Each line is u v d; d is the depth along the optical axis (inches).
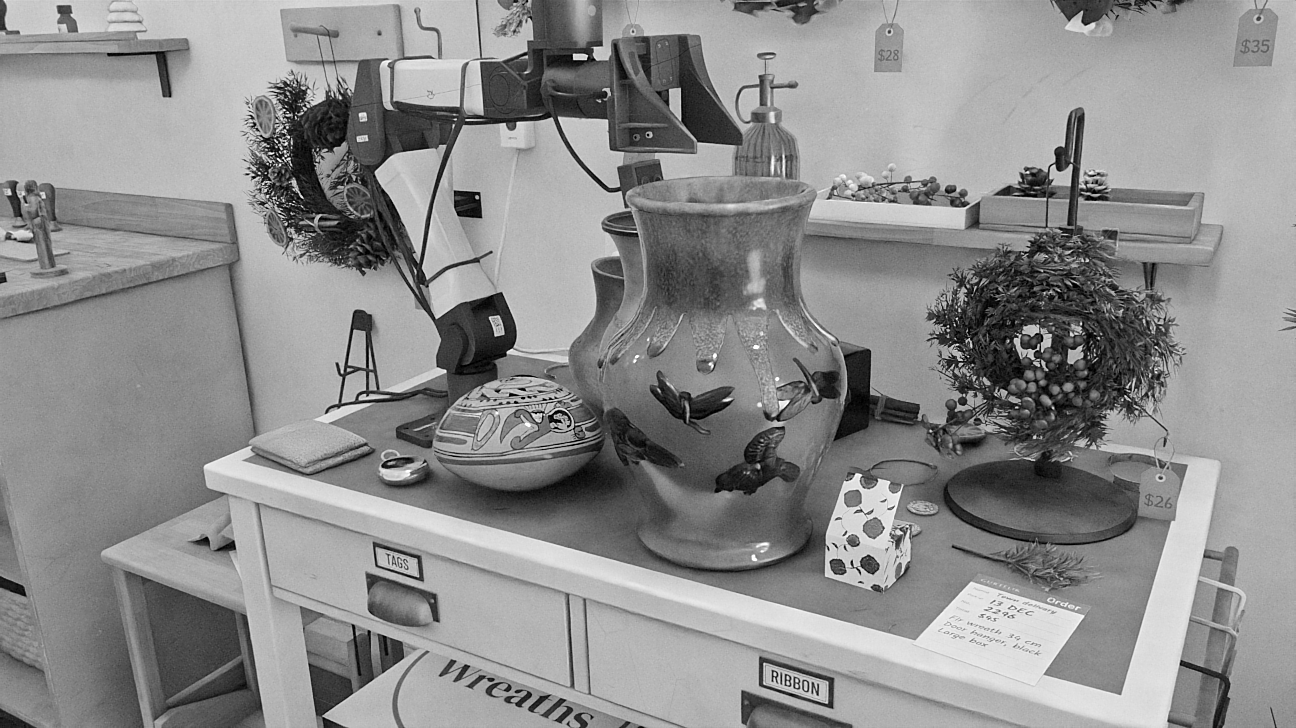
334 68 66.26
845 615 34.56
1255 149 42.27
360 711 53.15
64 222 84.51
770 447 34.76
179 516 68.70
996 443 47.78
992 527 39.57
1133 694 30.18
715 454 34.92
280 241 67.79
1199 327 45.12
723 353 34.82
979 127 47.44
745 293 34.89
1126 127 44.41
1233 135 42.52
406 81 47.99
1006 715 30.85
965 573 36.90
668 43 40.11
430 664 56.87
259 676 51.60
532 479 41.64
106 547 70.49
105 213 81.37
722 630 35.35
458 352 49.50
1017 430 40.64
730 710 37.18
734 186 39.12
